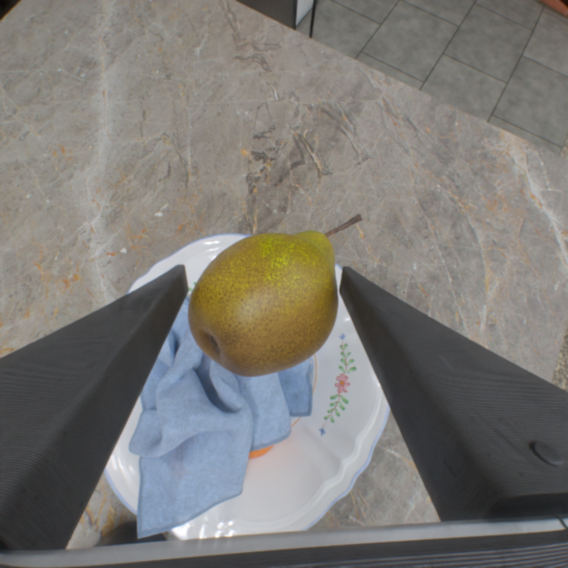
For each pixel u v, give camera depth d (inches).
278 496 10.48
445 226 16.82
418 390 2.65
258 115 18.30
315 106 18.84
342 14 70.13
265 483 10.76
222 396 9.02
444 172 17.97
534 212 17.52
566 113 65.32
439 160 18.22
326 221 16.38
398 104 19.37
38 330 13.63
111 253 14.98
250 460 11.35
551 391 2.50
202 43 19.78
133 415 10.97
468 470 2.00
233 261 4.83
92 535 11.51
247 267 4.62
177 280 4.63
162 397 8.98
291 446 11.54
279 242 5.02
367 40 68.12
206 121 17.89
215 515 9.97
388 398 3.30
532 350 14.98
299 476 10.77
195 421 8.24
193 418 8.27
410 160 18.07
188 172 16.72
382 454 13.06
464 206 17.32
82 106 17.57
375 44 67.91
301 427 11.99
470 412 2.24
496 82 66.79
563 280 16.29
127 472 10.17
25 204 15.45
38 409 2.09
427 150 18.39
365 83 19.73
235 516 9.95
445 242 16.51
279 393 10.49
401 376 2.99
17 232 14.97
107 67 18.59
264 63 19.65
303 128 18.24
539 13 75.60
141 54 19.11
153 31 19.78
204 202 16.22
